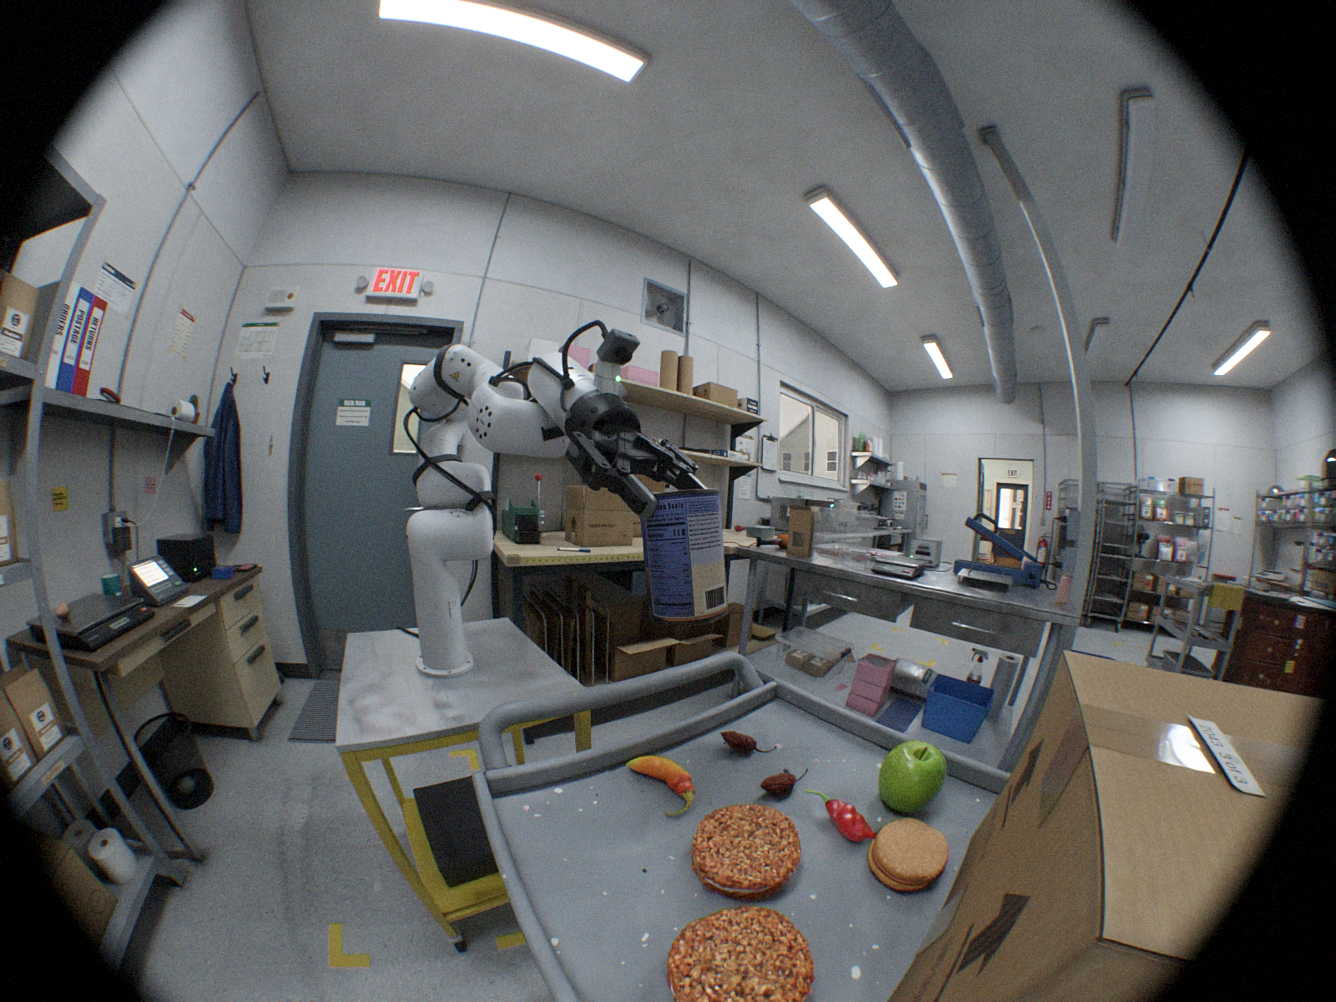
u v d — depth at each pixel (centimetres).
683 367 215.5
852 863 17.2
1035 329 176.3
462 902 39.8
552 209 180.5
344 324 129.8
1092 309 105.0
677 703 180.1
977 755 73.3
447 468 60.6
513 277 176.8
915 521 419.2
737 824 22.1
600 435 34.1
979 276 126.7
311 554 137.6
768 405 307.4
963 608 85.6
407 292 140.3
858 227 162.2
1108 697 6.5
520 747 92.2
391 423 159.9
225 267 62.3
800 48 50.9
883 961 7.2
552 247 186.3
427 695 48.1
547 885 16.7
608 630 157.0
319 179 87.4
